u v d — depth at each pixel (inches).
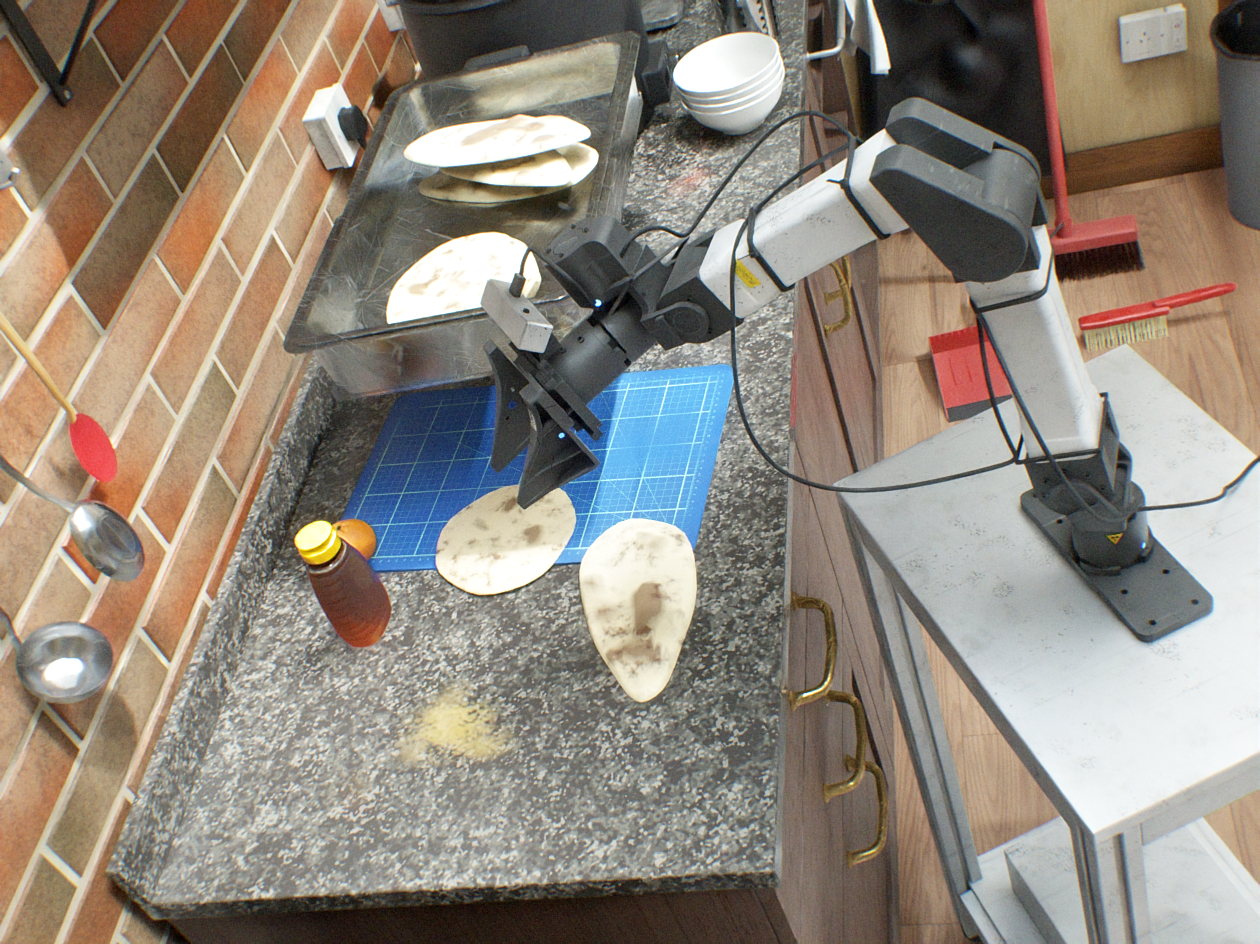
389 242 66.91
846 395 85.39
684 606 55.30
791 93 81.14
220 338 66.43
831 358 81.18
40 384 53.71
